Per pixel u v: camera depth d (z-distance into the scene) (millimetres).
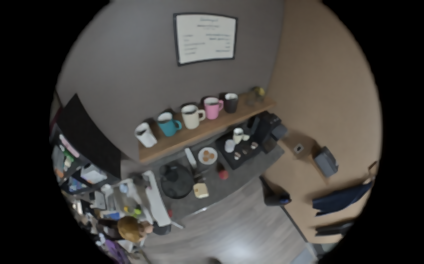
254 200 1363
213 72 526
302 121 677
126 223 243
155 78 387
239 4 233
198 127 532
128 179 735
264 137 889
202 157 924
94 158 225
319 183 567
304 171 754
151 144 437
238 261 598
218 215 1221
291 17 266
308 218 638
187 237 931
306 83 519
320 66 345
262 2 217
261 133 908
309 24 195
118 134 437
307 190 719
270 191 1420
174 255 628
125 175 691
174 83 461
